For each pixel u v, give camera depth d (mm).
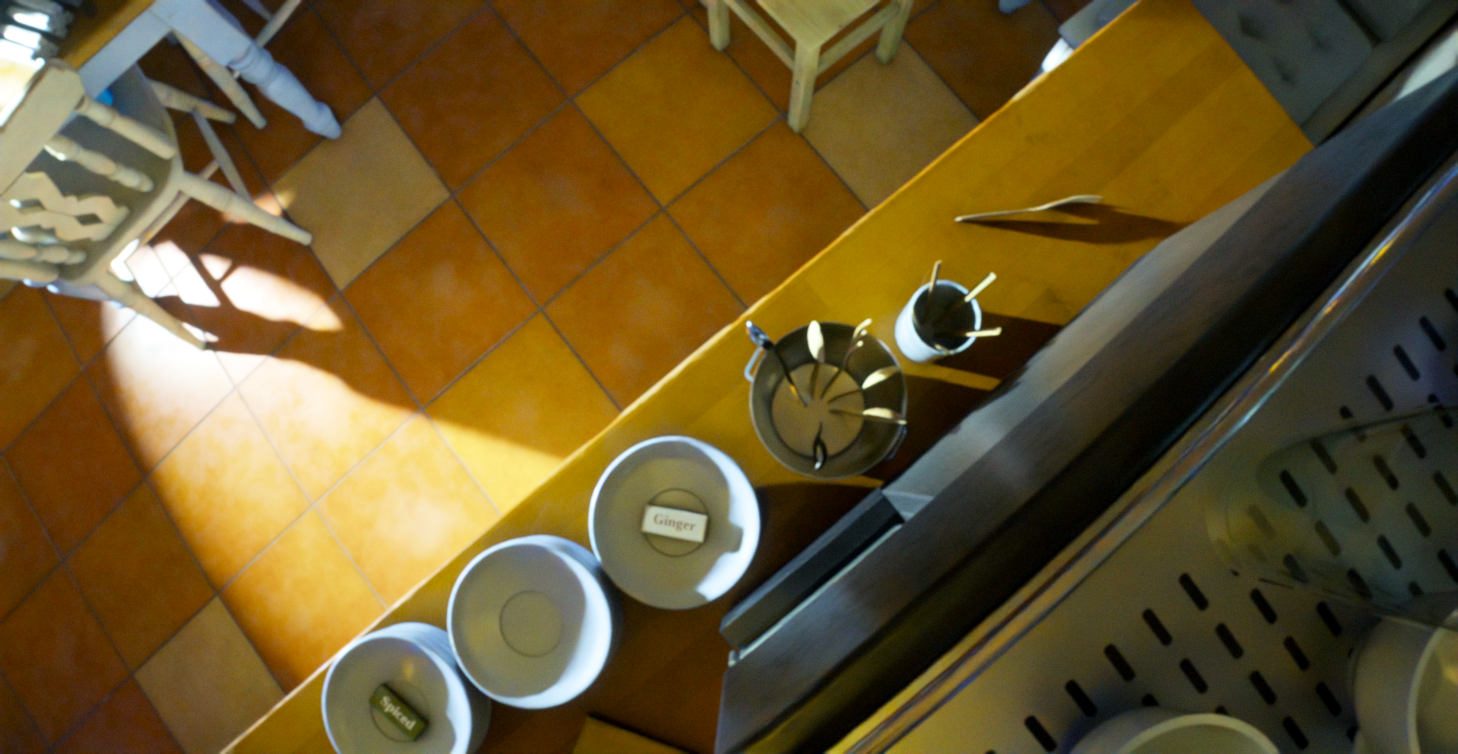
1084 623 339
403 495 1785
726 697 432
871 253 880
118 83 1413
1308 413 344
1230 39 1310
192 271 1839
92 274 1388
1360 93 1363
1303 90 1304
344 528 1780
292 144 1861
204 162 1863
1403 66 1400
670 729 840
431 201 1841
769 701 363
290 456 1796
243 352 1819
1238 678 335
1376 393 344
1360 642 332
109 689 1753
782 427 862
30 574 1780
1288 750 331
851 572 494
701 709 842
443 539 1776
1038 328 870
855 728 337
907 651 337
